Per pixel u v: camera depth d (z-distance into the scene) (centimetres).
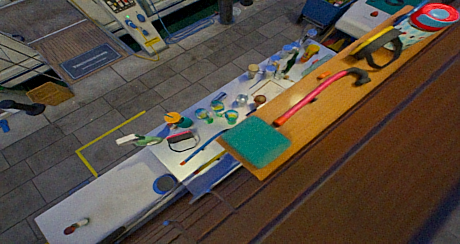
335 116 42.3
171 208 105.8
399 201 12.5
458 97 18.9
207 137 82.0
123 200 100.1
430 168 13.2
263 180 37.4
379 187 14.8
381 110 29.7
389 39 41.2
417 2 136.3
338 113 42.6
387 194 13.6
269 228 21.1
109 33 225.8
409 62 47.1
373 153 19.9
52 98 172.4
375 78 46.5
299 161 33.4
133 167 107.2
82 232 94.1
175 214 74.4
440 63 31.5
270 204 25.1
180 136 73.9
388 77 47.3
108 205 99.1
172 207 107.2
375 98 38.0
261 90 91.3
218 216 35.3
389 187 14.1
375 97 38.6
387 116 26.8
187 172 75.9
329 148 29.6
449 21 38.4
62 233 94.0
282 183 29.2
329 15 181.2
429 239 9.9
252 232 21.5
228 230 26.4
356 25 130.7
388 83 44.2
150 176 105.1
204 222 37.8
